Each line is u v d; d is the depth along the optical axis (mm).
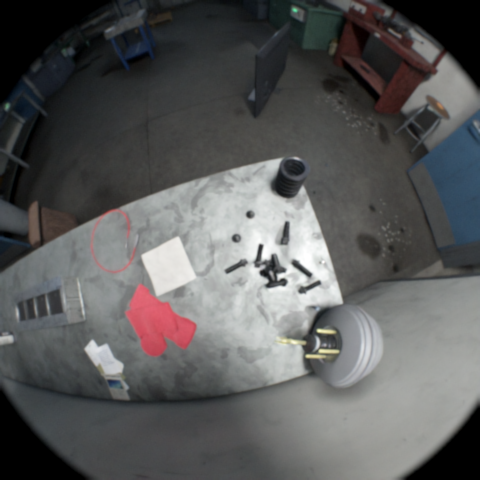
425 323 457
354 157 1587
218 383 498
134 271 565
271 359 509
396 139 1638
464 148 774
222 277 555
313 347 373
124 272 565
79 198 1606
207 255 568
